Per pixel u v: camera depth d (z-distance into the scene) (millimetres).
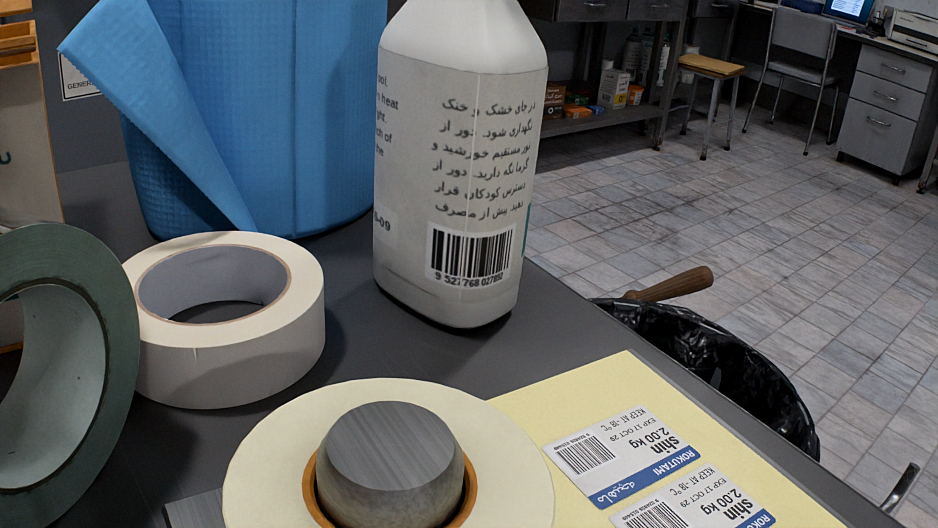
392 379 208
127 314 258
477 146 316
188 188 416
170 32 372
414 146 335
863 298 2204
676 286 1284
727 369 910
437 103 315
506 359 354
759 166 3358
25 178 287
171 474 263
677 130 3769
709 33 4424
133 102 321
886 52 3176
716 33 4481
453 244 343
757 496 260
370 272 421
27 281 202
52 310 250
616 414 301
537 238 2393
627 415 301
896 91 3195
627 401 310
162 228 428
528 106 320
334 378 329
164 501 250
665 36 3555
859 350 1910
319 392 200
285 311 312
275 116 400
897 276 2383
